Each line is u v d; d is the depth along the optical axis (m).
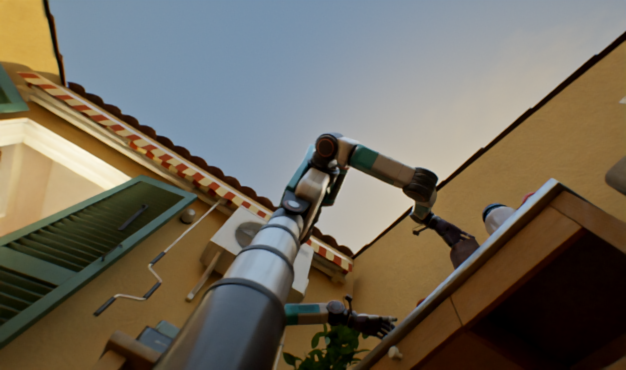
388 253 2.442
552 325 0.789
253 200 3.030
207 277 1.896
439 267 1.710
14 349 1.162
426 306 0.824
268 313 0.463
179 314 1.623
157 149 2.453
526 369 0.716
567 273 0.729
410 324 0.853
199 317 0.424
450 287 0.789
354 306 2.454
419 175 0.931
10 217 2.698
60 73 2.879
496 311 0.797
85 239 1.529
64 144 2.260
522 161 1.569
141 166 2.495
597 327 0.772
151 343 1.077
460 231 1.152
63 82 2.940
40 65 2.576
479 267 0.754
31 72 2.542
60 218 1.599
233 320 0.417
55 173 2.818
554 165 1.355
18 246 1.372
